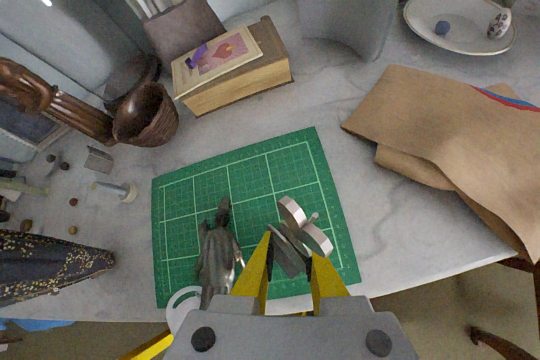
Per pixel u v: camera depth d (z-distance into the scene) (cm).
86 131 25.0
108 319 20.4
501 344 49.6
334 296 6.8
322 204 18.2
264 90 23.9
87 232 25.4
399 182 17.2
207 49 23.2
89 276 18.8
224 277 15.0
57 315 22.6
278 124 22.2
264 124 22.6
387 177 17.6
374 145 18.8
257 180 20.4
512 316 61.0
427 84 17.3
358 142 19.3
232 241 17.4
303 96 22.5
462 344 63.6
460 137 14.3
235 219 19.8
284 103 22.8
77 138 34.0
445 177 13.9
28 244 11.9
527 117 13.2
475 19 19.3
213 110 25.0
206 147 23.7
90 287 22.4
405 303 74.8
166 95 21.5
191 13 21.1
